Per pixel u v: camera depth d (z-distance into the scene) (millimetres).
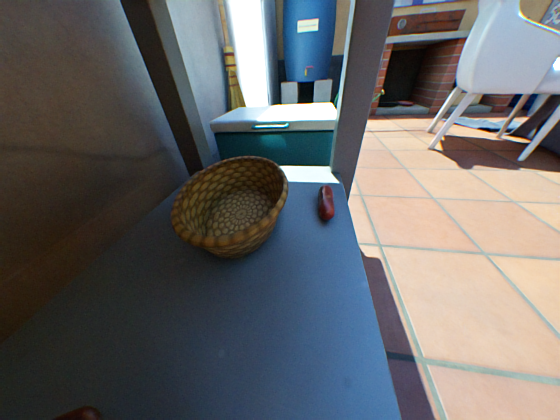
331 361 187
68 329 226
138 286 270
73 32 355
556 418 273
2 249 285
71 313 243
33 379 187
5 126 281
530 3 1743
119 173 464
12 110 287
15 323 302
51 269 345
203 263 297
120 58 448
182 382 180
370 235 610
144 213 545
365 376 176
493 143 1202
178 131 526
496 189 776
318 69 1934
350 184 539
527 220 618
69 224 369
